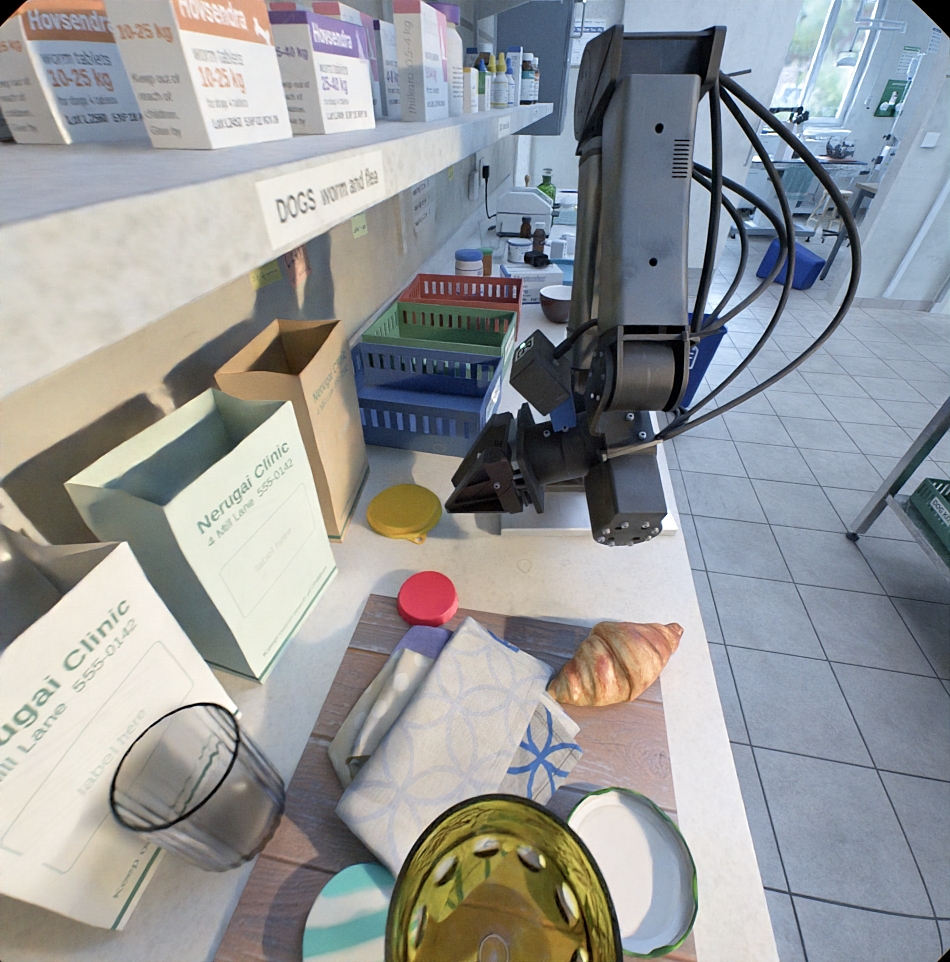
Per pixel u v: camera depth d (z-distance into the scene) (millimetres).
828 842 1053
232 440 404
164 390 427
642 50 335
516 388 394
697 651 419
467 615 445
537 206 1555
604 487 396
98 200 106
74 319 95
